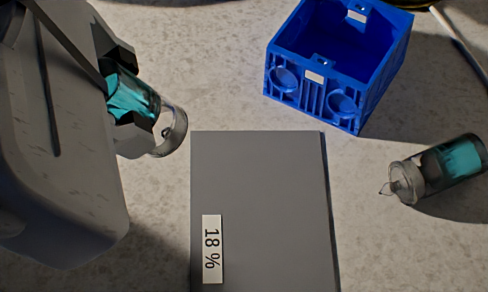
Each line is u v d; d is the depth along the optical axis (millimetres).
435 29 746
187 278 605
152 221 630
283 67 667
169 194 643
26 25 422
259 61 719
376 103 690
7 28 395
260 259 613
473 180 660
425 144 677
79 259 406
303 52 723
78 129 411
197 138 670
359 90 644
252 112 689
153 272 607
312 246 620
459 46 733
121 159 659
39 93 405
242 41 731
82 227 386
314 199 643
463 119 692
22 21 400
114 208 405
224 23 742
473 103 702
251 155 663
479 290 608
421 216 640
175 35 732
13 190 364
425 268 616
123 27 735
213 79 707
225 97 697
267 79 685
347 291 604
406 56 728
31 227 380
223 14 748
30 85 403
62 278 602
